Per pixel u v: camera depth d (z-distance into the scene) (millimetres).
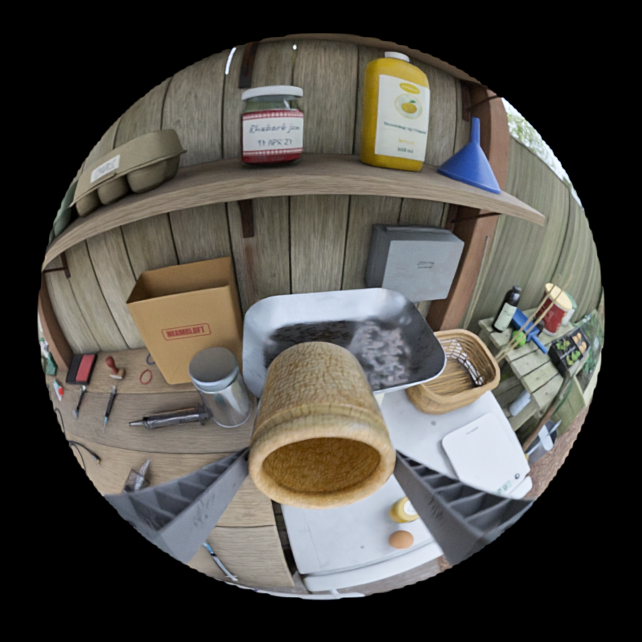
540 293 1062
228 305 423
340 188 221
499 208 264
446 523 57
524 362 714
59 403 359
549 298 784
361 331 412
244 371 293
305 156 341
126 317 516
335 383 143
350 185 221
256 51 224
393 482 403
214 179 204
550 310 785
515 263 850
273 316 403
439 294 573
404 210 514
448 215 534
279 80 292
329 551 295
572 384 1004
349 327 418
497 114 293
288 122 205
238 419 445
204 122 314
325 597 139
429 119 377
